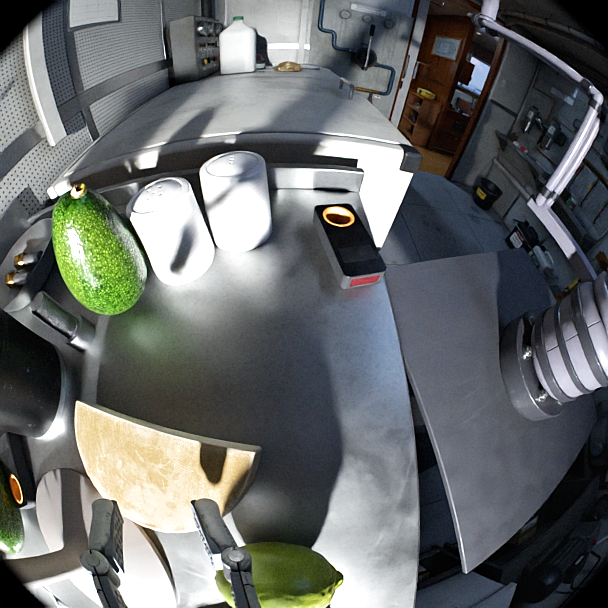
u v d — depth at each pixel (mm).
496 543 162
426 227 1623
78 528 66
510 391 283
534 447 240
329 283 203
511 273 423
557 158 974
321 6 700
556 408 230
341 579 73
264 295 193
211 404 149
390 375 168
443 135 2272
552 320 234
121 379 148
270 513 116
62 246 89
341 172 247
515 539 475
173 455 105
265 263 208
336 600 79
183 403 146
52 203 266
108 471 92
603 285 142
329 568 76
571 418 257
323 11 741
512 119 1279
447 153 2540
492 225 1800
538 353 246
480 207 1924
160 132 285
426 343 327
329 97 407
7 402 65
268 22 841
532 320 304
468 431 263
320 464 135
